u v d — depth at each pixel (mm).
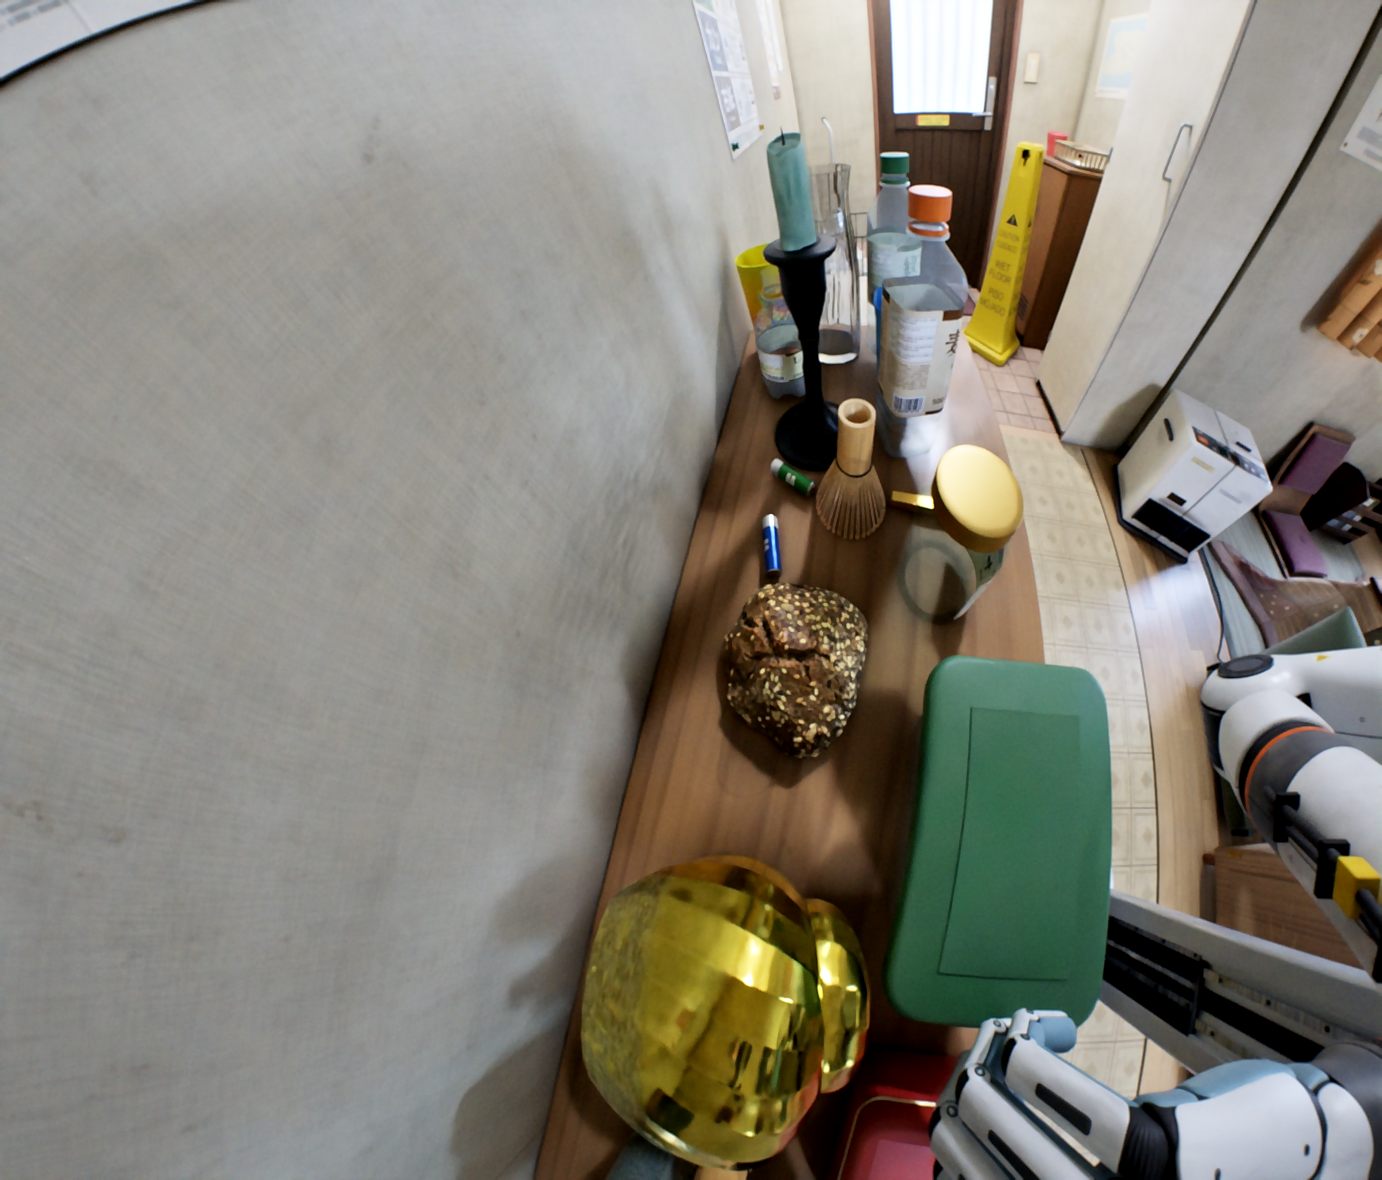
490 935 115
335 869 56
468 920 105
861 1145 56
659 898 120
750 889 119
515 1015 117
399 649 91
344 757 67
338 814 62
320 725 61
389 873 75
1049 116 603
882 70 853
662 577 289
